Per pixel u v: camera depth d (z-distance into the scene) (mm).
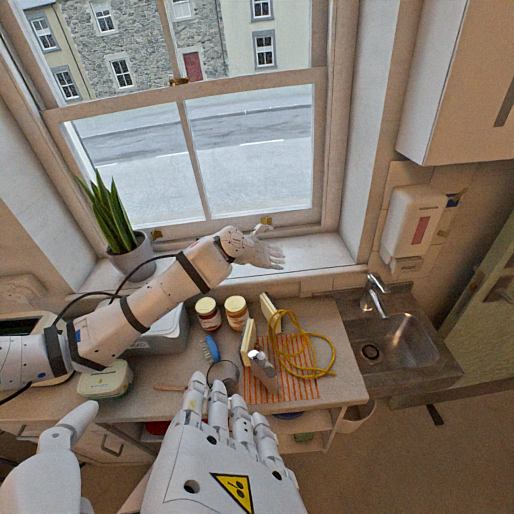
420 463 1108
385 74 490
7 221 654
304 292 878
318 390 636
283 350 725
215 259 536
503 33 343
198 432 117
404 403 1240
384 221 701
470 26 338
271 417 945
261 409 615
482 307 724
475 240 772
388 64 474
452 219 705
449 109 412
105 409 647
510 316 773
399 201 599
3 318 735
